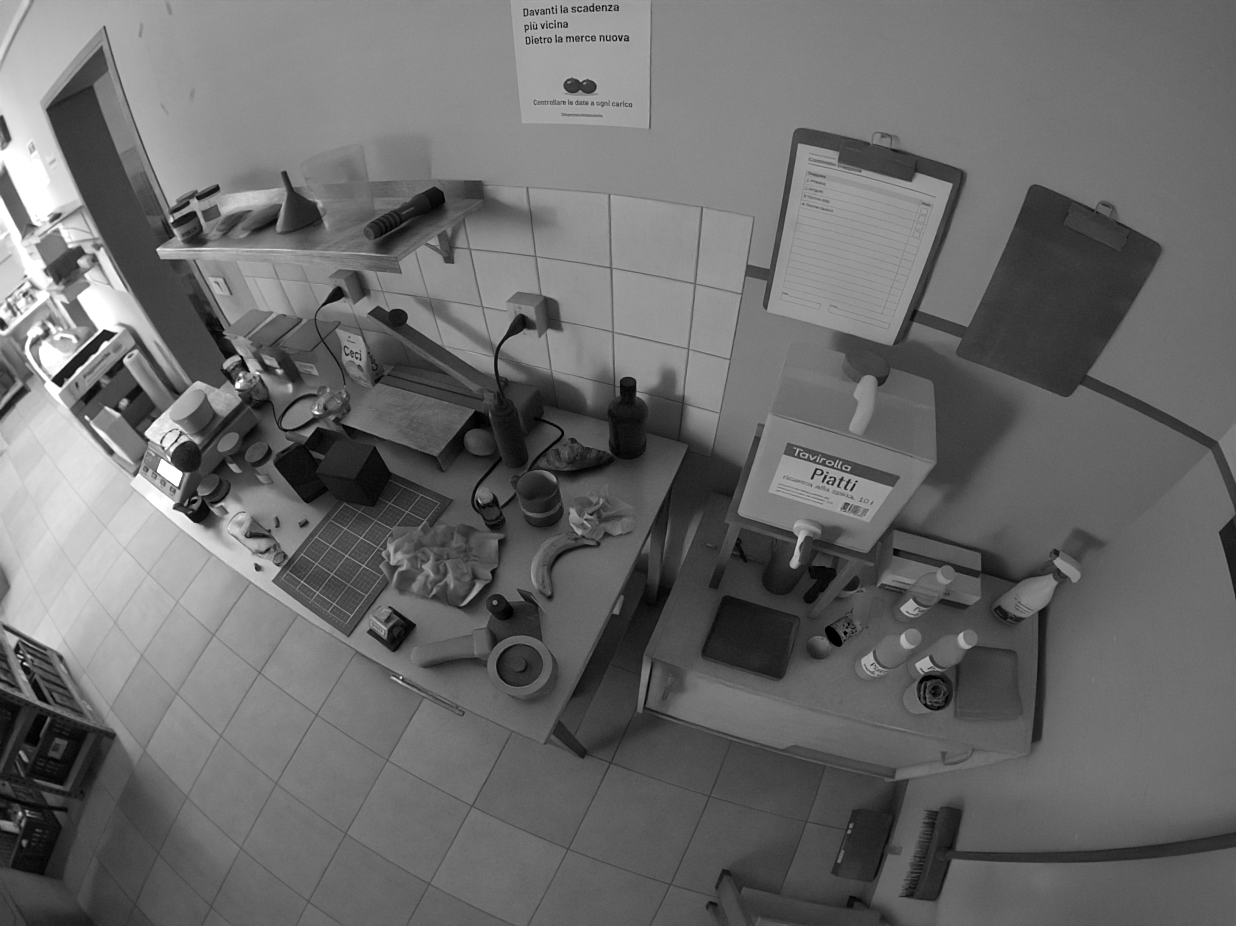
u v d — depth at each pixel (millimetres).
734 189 654
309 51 614
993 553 1011
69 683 1319
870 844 1164
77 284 1832
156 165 967
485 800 1365
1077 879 448
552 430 1145
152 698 1447
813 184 590
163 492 1005
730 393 980
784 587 1017
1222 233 318
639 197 722
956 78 397
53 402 2787
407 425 1082
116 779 1180
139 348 2153
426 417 1097
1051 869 525
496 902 1142
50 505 2070
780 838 1268
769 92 517
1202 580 496
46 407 2754
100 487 2167
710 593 1061
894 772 1309
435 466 1084
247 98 725
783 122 545
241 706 1492
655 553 1458
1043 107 366
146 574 1822
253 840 1167
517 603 872
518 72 595
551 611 874
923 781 1199
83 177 1179
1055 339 584
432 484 1052
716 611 1034
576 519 976
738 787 1390
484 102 653
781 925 768
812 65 465
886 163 518
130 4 478
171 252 891
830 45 434
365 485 966
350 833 1246
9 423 2674
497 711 758
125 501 2102
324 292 1195
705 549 1129
